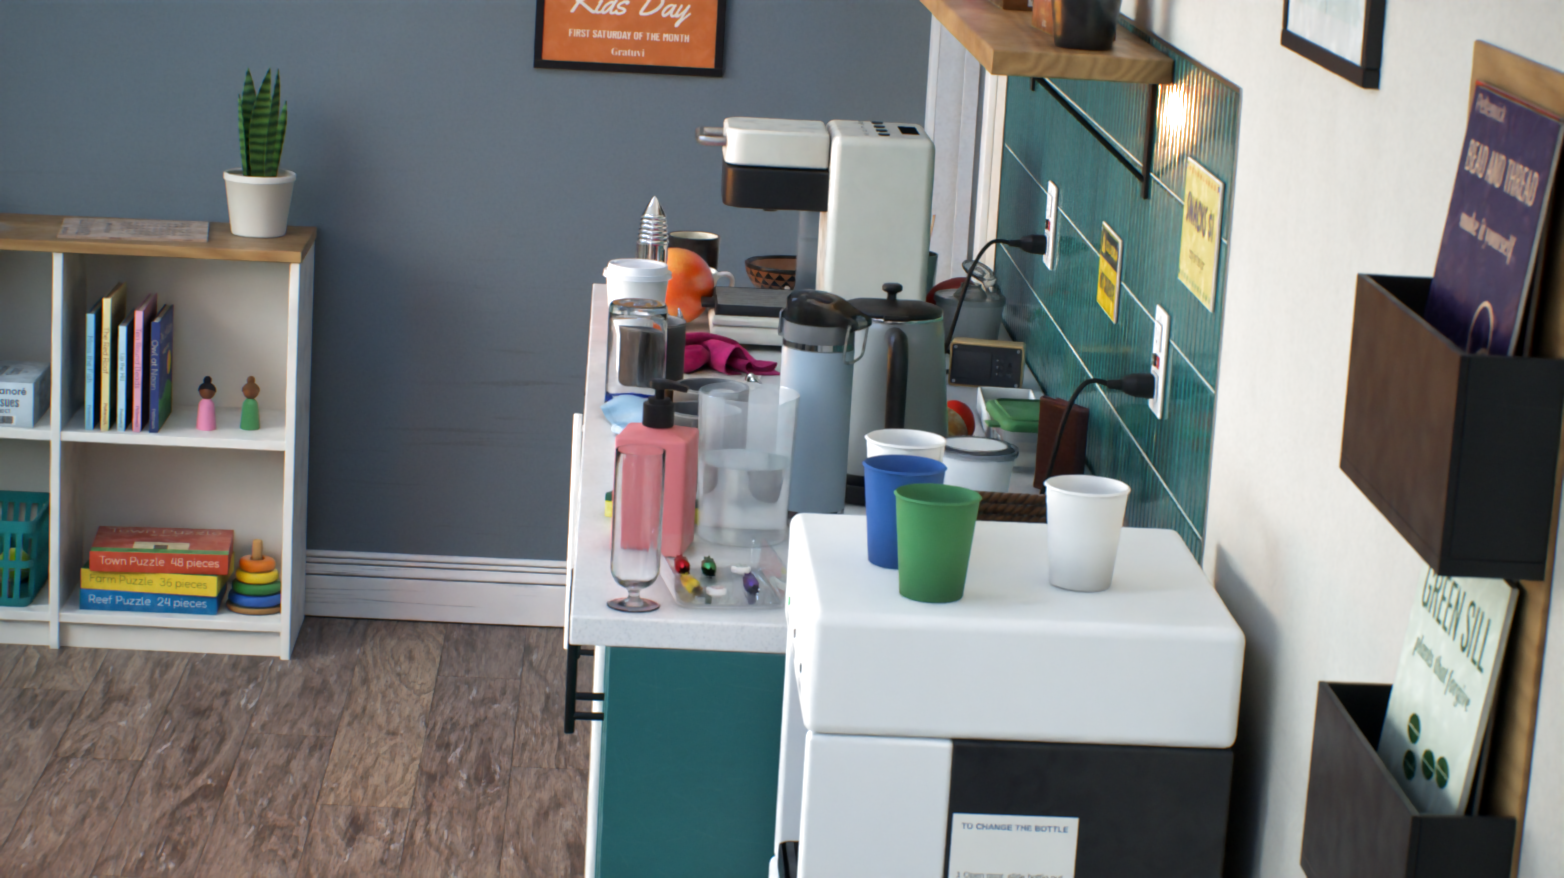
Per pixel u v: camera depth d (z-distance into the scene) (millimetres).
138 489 6376
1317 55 2756
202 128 6258
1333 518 2683
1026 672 2833
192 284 6294
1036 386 4498
